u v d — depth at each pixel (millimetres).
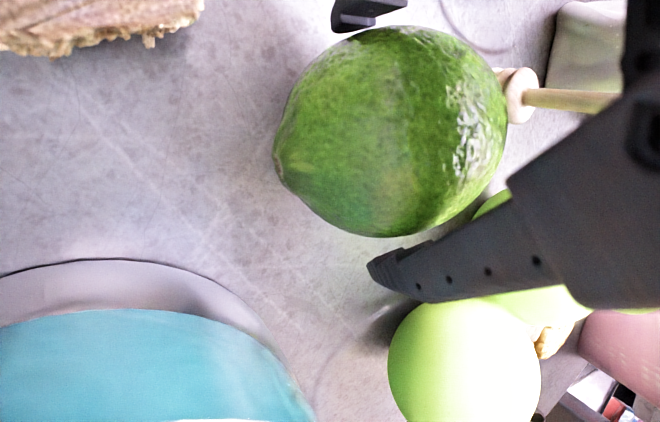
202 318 83
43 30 57
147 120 85
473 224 59
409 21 116
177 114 89
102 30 64
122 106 82
